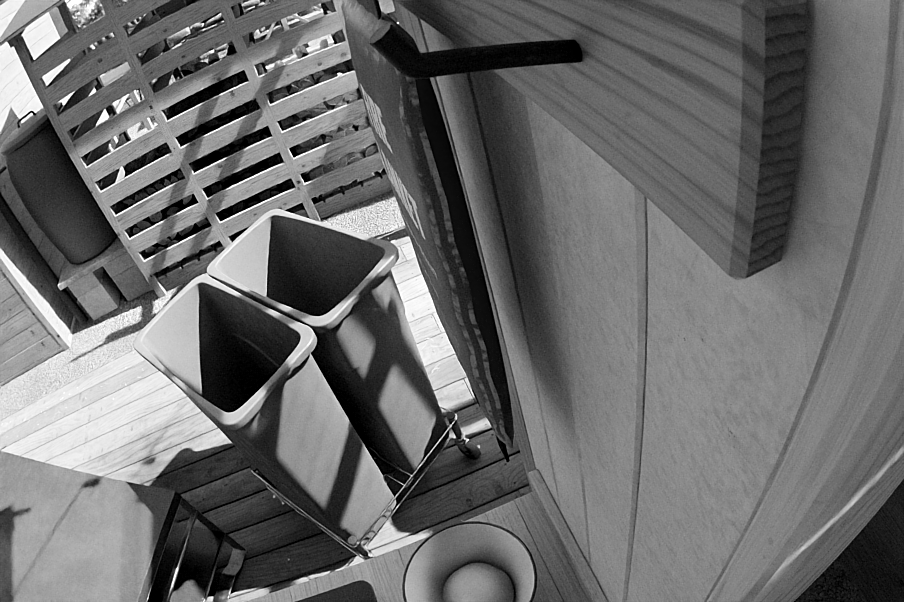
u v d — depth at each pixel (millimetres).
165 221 2729
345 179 2977
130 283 2986
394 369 1491
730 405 186
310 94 2608
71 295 3126
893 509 1069
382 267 1301
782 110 95
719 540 236
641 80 126
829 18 80
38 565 1403
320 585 797
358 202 3127
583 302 307
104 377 2650
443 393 2146
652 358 243
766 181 106
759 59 87
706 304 178
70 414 2530
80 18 33137
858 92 82
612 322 275
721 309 170
